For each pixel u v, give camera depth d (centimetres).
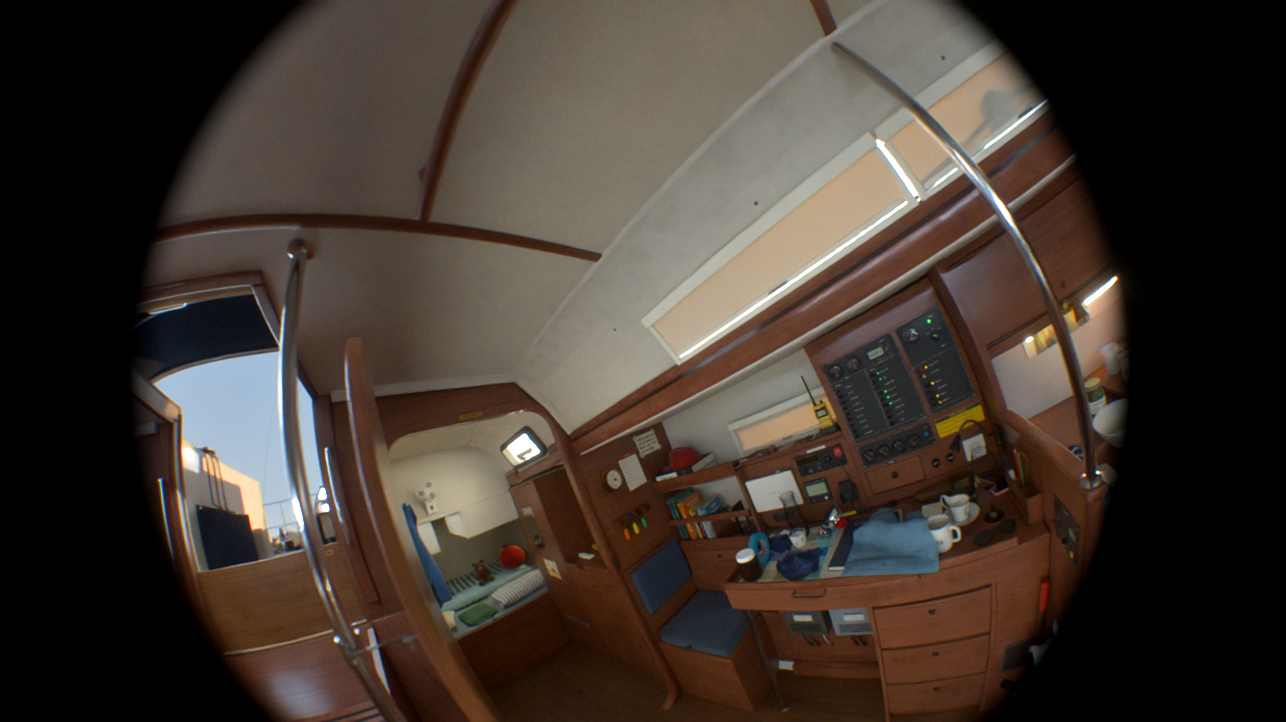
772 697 89.3
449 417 115.5
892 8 19.6
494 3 17.7
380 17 14.3
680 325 91.5
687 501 165.3
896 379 87.4
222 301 68.6
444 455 213.4
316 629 49.6
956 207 36.8
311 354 63.1
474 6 19.3
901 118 35.6
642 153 55.3
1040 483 30.6
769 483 124.5
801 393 135.8
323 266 44.1
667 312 90.2
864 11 23.0
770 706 84.3
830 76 37.7
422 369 103.2
